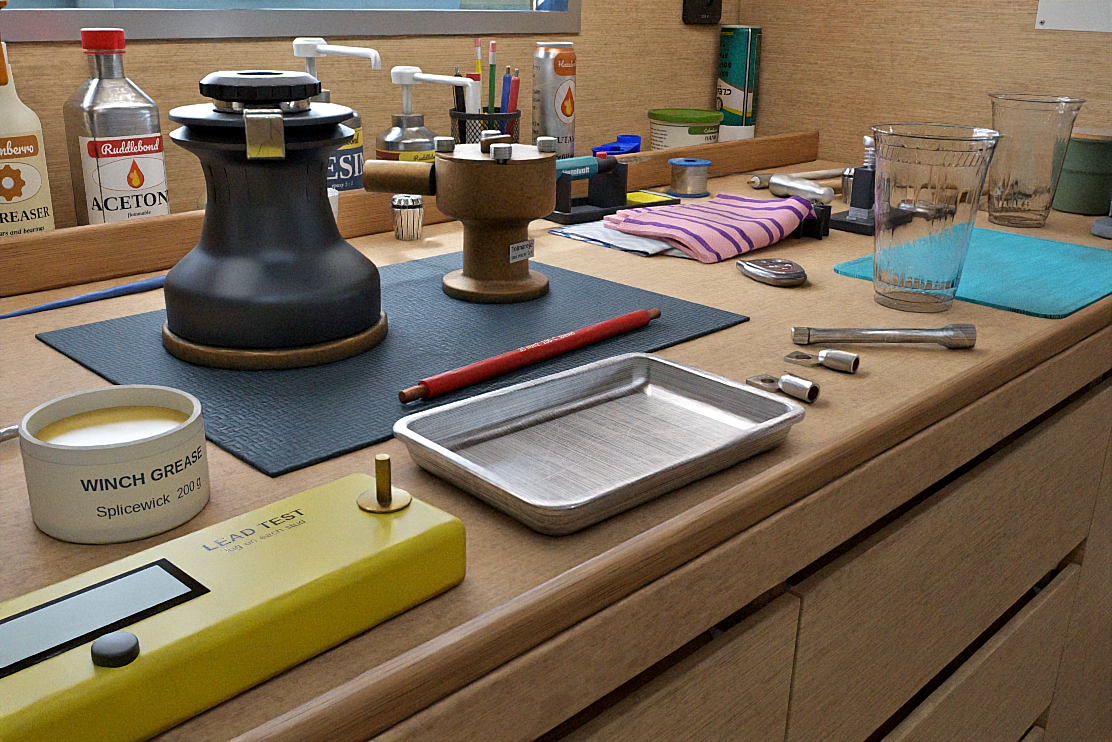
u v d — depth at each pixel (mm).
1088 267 958
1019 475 761
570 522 457
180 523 465
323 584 370
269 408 592
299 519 412
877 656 653
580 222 1102
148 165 915
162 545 390
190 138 630
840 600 592
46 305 770
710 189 1318
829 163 1555
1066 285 893
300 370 652
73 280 831
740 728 543
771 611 542
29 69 931
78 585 362
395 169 802
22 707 300
